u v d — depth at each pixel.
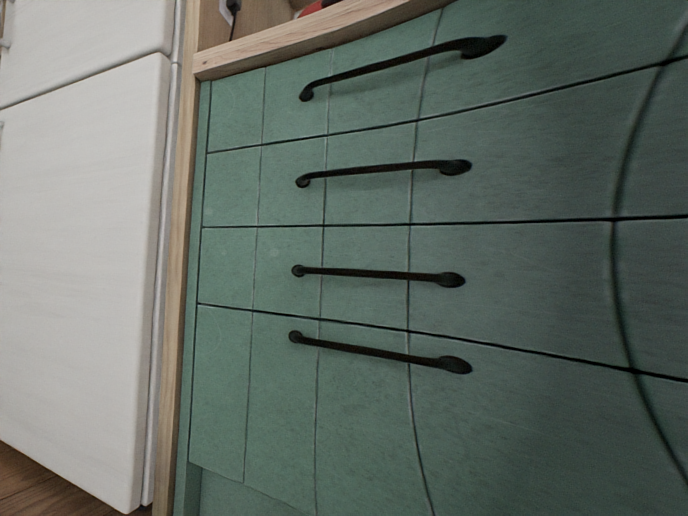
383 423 0.542
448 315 0.514
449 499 0.513
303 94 0.636
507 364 0.491
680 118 0.474
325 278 0.602
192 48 0.784
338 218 0.599
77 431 0.820
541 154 0.497
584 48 0.503
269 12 1.077
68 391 0.848
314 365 0.600
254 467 0.642
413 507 0.528
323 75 0.633
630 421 0.466
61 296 0.892
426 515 0.523
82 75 0.928
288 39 0.638
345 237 0.590
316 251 0.614
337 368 0.580
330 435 0.578
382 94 0.579
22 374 0.956
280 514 0.668
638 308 0.466
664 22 0.490
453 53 0.546
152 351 0.789
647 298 0.465
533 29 0.520
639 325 0.465
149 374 0.789
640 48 0.491
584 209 0.481
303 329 0.615
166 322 0.759
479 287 0.503
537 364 0.483
